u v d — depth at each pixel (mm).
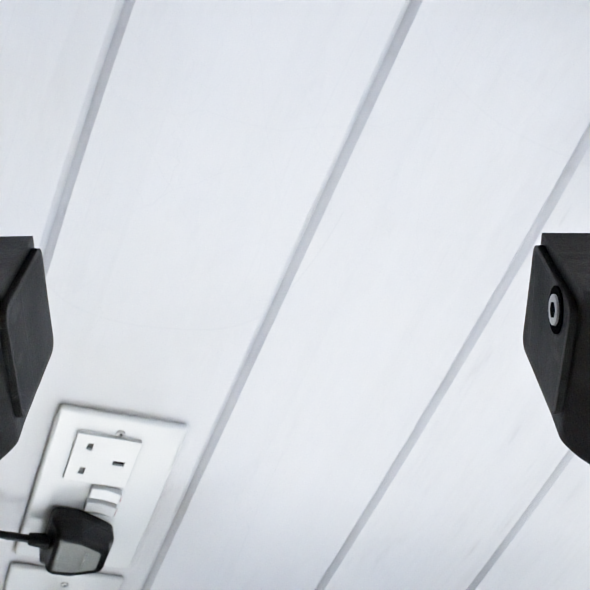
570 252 118
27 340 118
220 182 521
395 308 598
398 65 502
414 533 733
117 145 495
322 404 632
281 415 630
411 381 637
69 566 627
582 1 500
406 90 511
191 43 471
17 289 113
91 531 625
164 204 522
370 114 516
